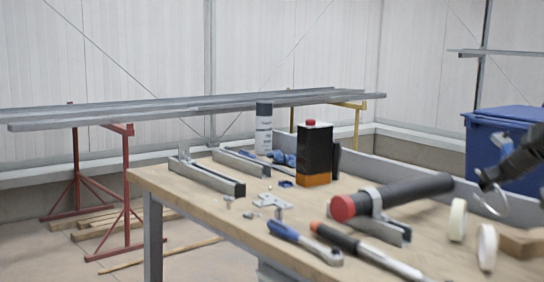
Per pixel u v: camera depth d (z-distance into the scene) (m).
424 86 5.760
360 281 1.159
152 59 4.529
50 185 4.019
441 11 5.524
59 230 3.777
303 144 1.763
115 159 4.404
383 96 4.899
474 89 5.338
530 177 2.982
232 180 1.707
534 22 4.860
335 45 5.749
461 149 5.280
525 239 1.309
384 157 6.010
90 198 4.213
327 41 5.670
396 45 5.978
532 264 1.280
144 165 4.429
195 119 4.874
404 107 5.982
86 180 3.856
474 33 5.282
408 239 1.368
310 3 5.444
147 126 4.606
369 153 6.078
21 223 3.898
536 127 1.277
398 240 1.342
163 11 4.517
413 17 5.778
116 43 4.327
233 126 5.137
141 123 4.568
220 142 5.074
